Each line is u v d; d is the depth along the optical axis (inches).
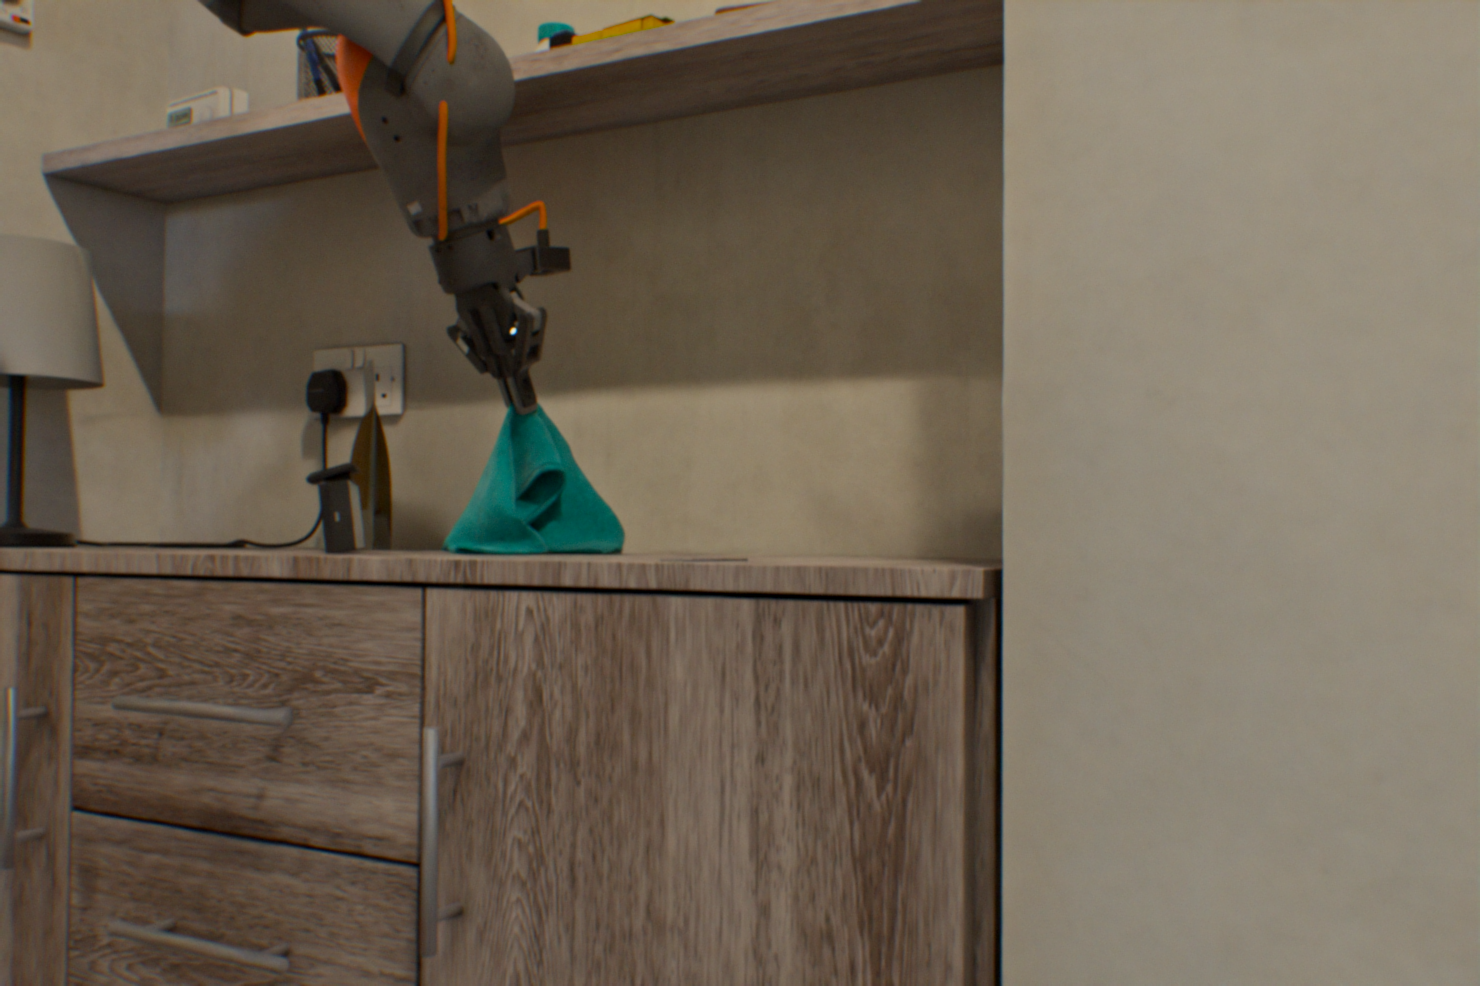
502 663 39.74
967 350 51.39
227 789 45.19
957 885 32.82
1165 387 30.38
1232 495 29.62
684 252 57.63
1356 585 28.38
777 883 35.18
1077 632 31.18
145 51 72.80
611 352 59.31
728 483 56.27
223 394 71.19
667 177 58.15
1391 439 28.13
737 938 35.70
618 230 59.31
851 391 53.68
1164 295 30.45
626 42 50.72
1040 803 31.49
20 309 58.65
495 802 39.72
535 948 38.87
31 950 49.98
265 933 44.14
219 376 71.37
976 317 51.26
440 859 40.67
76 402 69.22
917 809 33.37
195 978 45.69
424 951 38.93
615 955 37.54
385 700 41.91
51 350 59.19
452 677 40.64
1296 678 28.89
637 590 49.80
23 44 66.93
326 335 67.68
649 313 58.40
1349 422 28.53
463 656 40.46
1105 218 31.14
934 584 33.24
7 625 51.21
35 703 50.26
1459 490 27.50
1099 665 30.92
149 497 72.81
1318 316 28.88
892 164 53.10
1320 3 29.03
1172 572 30.19
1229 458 29.67
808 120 54.94
